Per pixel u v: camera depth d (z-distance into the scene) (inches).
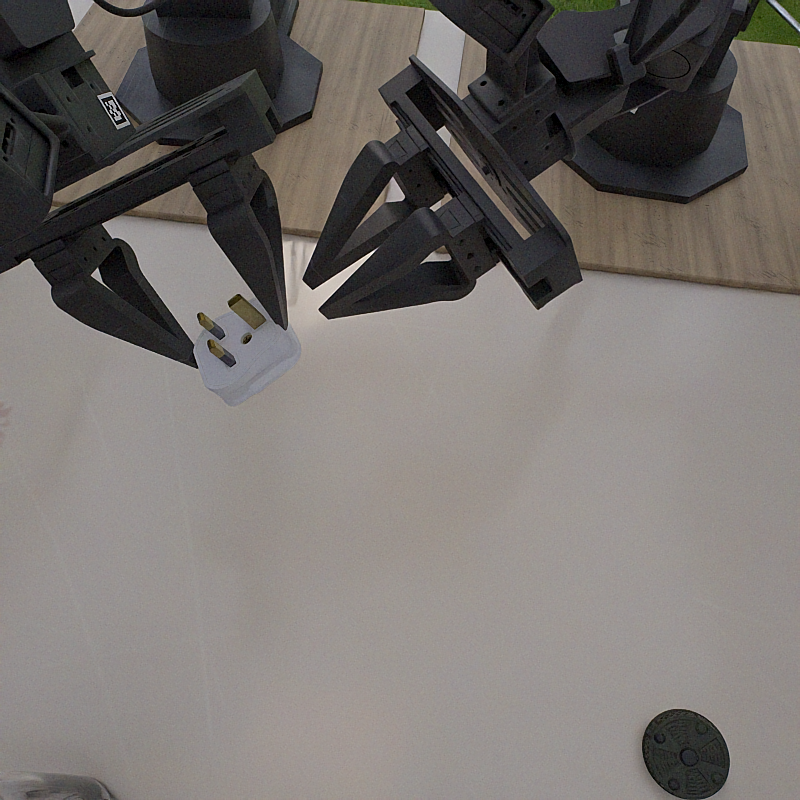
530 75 11.36
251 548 17.82
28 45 9.28
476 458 19.45
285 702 15.86
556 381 20.96
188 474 18.91
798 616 17.30
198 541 17.88
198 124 26.00
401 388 20.65
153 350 13.46
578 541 18.20
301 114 26.52
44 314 21.76
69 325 21.55
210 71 24.70
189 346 14.12
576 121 12.18
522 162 12.43
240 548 17.81
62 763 15.06
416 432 19.84
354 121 26.95
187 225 24.08
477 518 18.46
